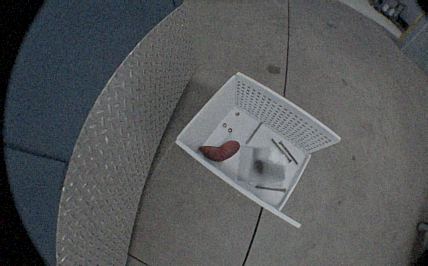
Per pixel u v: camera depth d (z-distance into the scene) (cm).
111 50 20.3
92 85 19.0
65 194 14.9
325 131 38.7
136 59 27.9
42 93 9.4
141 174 42.7
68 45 11.1
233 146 52.0
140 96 34.2
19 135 6.4
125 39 22.5
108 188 27.6
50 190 11.8
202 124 46.9
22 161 6.7
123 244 32.9
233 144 52.4
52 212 11.3
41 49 7.0
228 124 63.6
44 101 10.1
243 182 55.0
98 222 23.3
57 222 11.9
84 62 15.5
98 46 17.0
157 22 29.2
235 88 52.8
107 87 22.6
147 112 39.4
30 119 8.1
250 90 47.9
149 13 25.0
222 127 63.1
